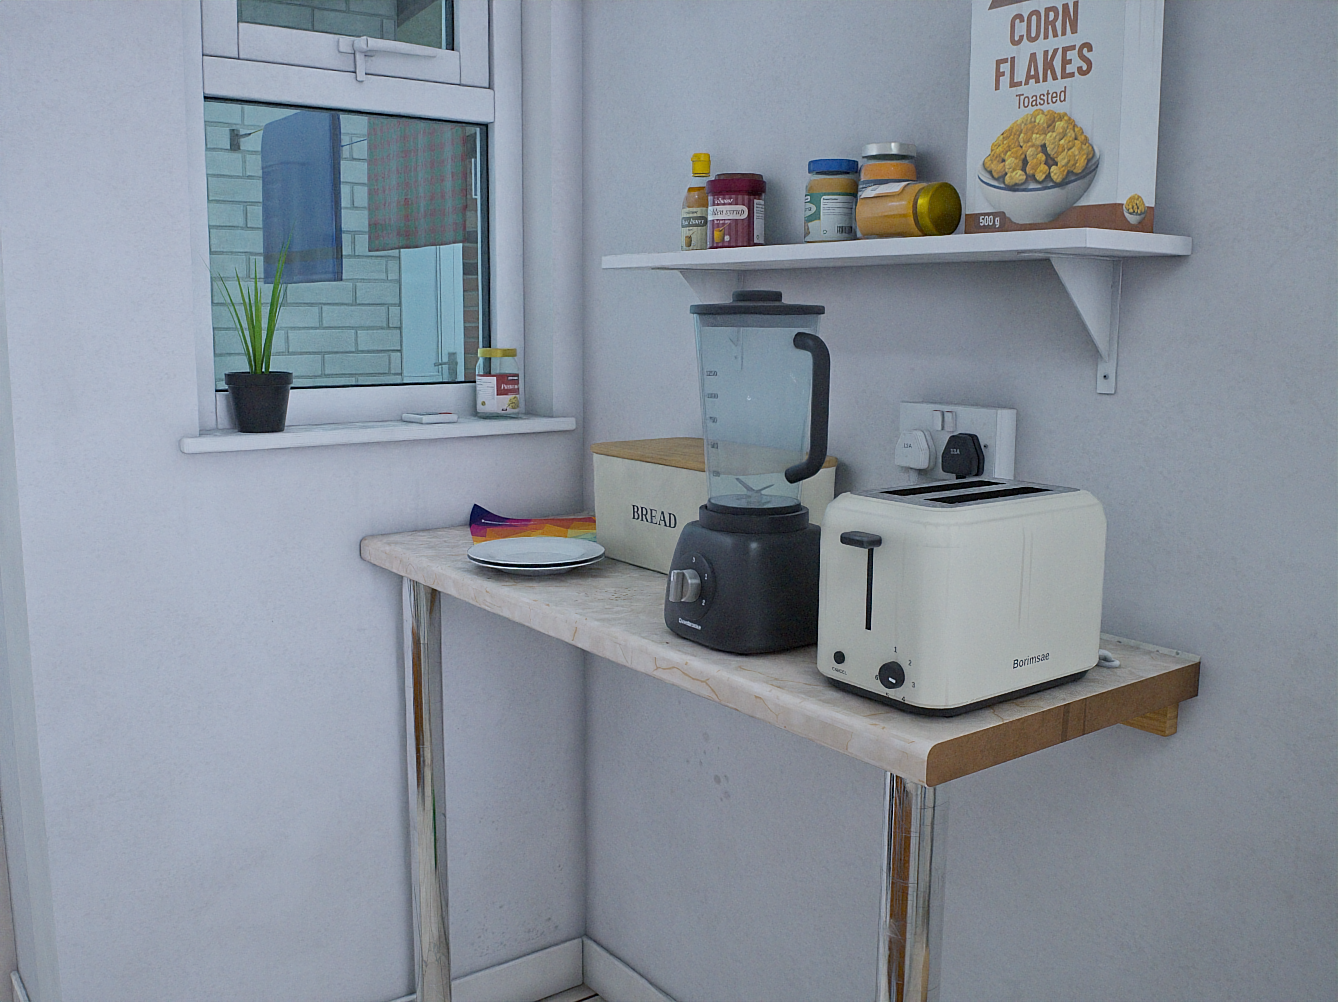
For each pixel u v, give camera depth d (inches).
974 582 41.18
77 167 63.69
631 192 77.84
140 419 67.24
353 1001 79.54
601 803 87.05
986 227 51.07
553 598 59.63
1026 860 57.10
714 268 67.39
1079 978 55.16
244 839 73.78
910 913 43.15
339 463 74.53
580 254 82.92
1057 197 48.08
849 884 67.02
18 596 67.01
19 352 63.15
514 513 82.35
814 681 46.32
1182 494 49.20
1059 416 53.63
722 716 74.90
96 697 67.61
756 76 67.48
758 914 73.70
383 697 78.22
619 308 80.00
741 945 75.32
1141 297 49.91
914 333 59.95
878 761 41.20
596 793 87.48
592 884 89.03
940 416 56.86
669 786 80.08
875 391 62.38
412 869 77.80
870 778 65.03
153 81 65.39
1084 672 46.19
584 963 89.89
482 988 84.84
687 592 50.20
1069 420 53.23
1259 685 47.21
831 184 59.96
